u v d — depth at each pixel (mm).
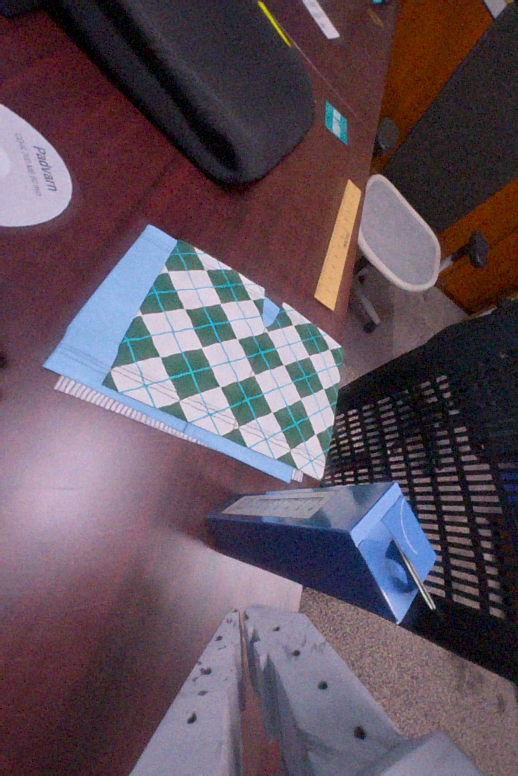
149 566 186
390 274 1166
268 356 283
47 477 175
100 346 210
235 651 75
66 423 188
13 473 168
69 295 215
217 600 199
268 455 248
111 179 266
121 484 193
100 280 230
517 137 1135
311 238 398
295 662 66
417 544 104
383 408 1553
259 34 410
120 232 253
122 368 211
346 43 715
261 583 218
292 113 416
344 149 542
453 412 1906
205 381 241
